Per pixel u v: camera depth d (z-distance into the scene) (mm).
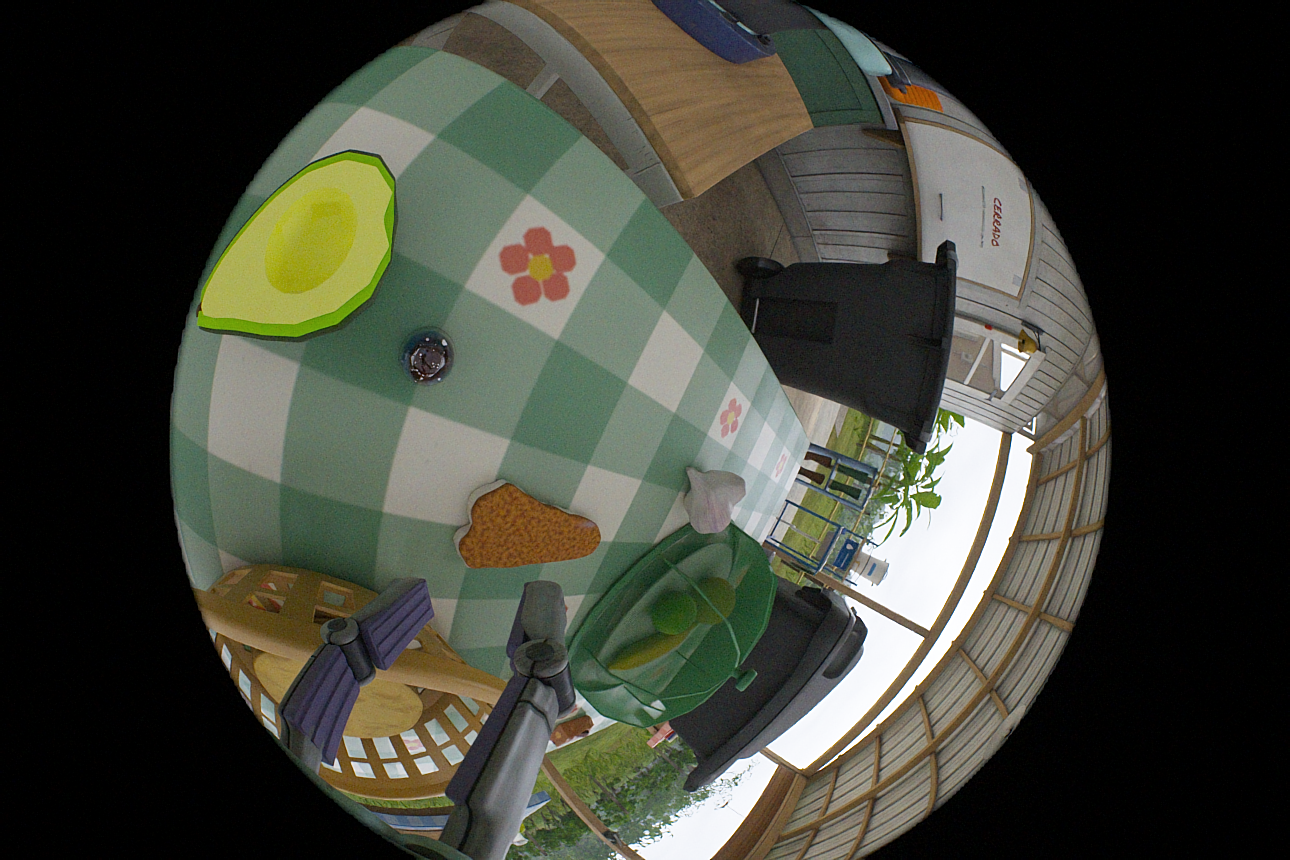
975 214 477
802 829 719
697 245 1120
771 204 1356
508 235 113
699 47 97
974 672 825
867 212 1036
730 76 133
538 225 120
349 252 52
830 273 981
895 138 444
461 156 78
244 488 52
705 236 1129
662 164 166
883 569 2056
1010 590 998
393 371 103
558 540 189
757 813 1169
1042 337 543
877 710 1606
